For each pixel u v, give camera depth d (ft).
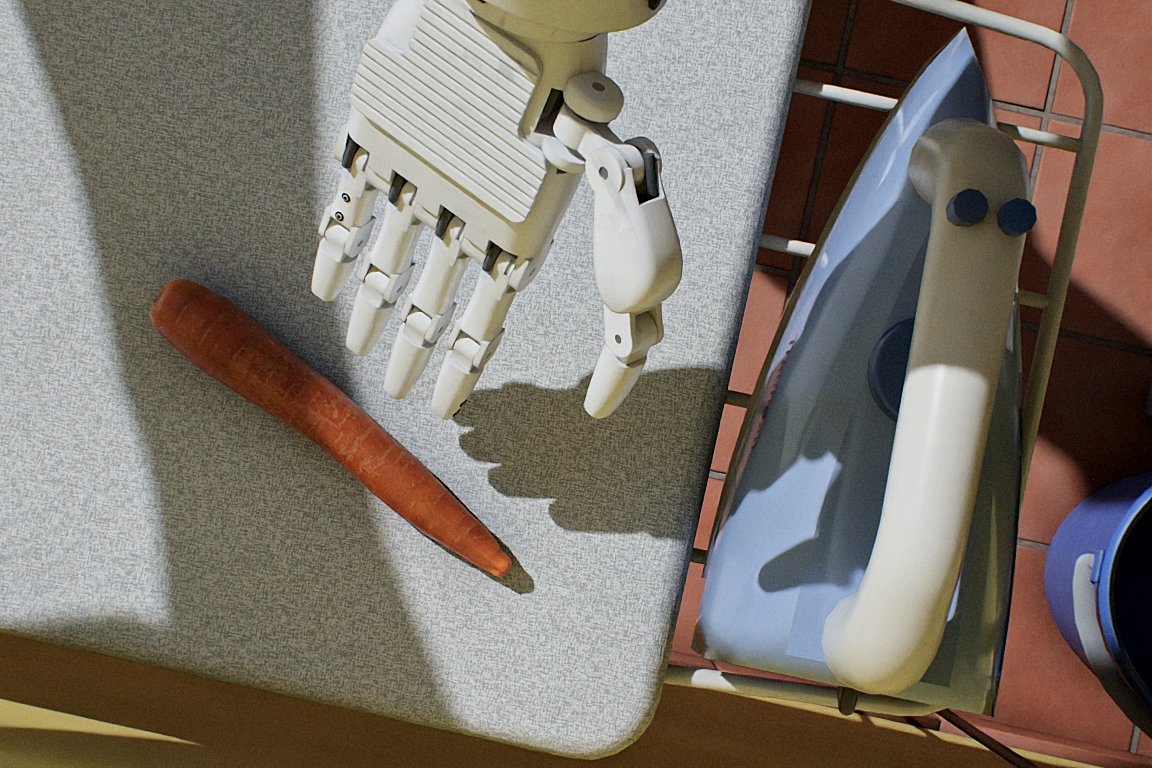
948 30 5.079
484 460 2.139
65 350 2.146
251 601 2.132
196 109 2.159
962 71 2.063
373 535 2.135
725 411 5.030
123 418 2.142
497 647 2.129
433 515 2.078
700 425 2.144
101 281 2.149
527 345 2.146
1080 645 4.751
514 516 2.136
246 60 2.162
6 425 2.142
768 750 3.576
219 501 2.137
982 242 1.765
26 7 2.165
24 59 2.162
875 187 2.073
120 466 2.139
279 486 2.138
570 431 2.141
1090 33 5.080
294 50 2.162
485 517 2.136
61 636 2.137
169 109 2.159
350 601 2.132
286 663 2.128
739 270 2.155
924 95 2.106
